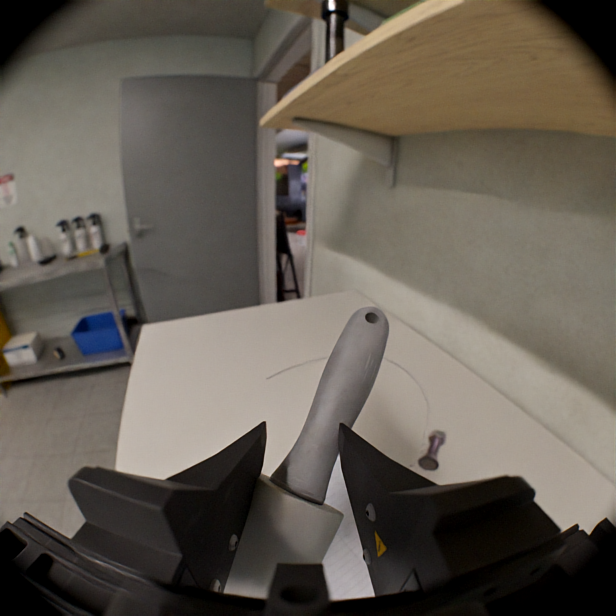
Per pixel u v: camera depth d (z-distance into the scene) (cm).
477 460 25.8
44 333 152.7
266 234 188.2
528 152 25.0
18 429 92.2
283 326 57.5
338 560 17.1
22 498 59.1
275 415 34.6
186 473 6.2
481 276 38.7
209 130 134.0
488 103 20.1
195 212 154.3
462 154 36.0
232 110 133.6
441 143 39.2
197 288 177.4
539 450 24.7
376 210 62.0
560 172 21.6
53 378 140.3
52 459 85.4
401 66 17.4
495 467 24.3
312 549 7.2
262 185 169.2
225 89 124.7
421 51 13.9
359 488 7.6
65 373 148.0
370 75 20.6
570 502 16.1
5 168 90.8
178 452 27.4
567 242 23.4
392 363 45.9
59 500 67.8
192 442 29.2
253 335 53.7
